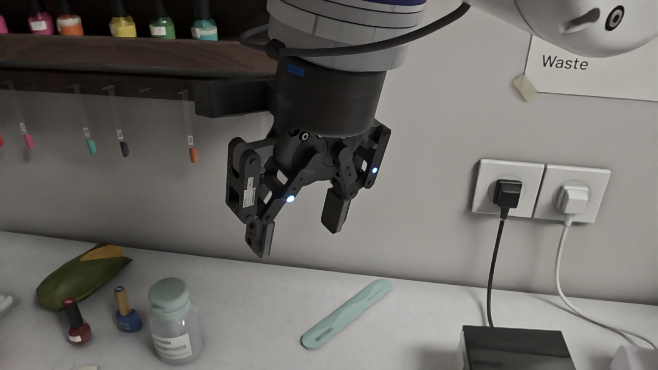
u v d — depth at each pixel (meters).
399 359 0.642
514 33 0.568
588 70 0.574
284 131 0.336
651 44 0.547
